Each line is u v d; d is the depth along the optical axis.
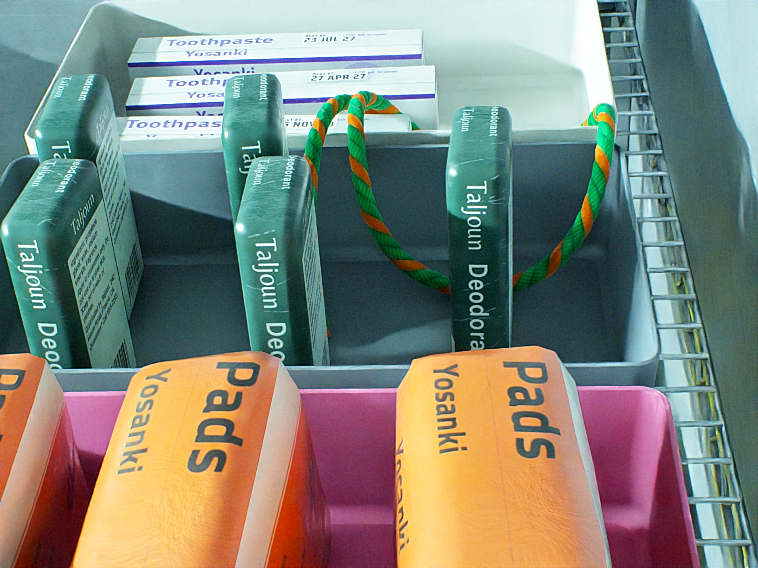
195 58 0.883
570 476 0.463
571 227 0.718
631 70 1.007
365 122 0.800
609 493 0.597
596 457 0.587
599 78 0.826
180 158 0.751
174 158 0.751
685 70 0.976
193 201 0.765
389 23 0.917
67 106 0.672
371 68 0.857
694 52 0.934
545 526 0.440
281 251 0.582
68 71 0.853
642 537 0.588
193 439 0.484
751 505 0.759
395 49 0.877
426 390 0.504
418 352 0.702
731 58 0.797
